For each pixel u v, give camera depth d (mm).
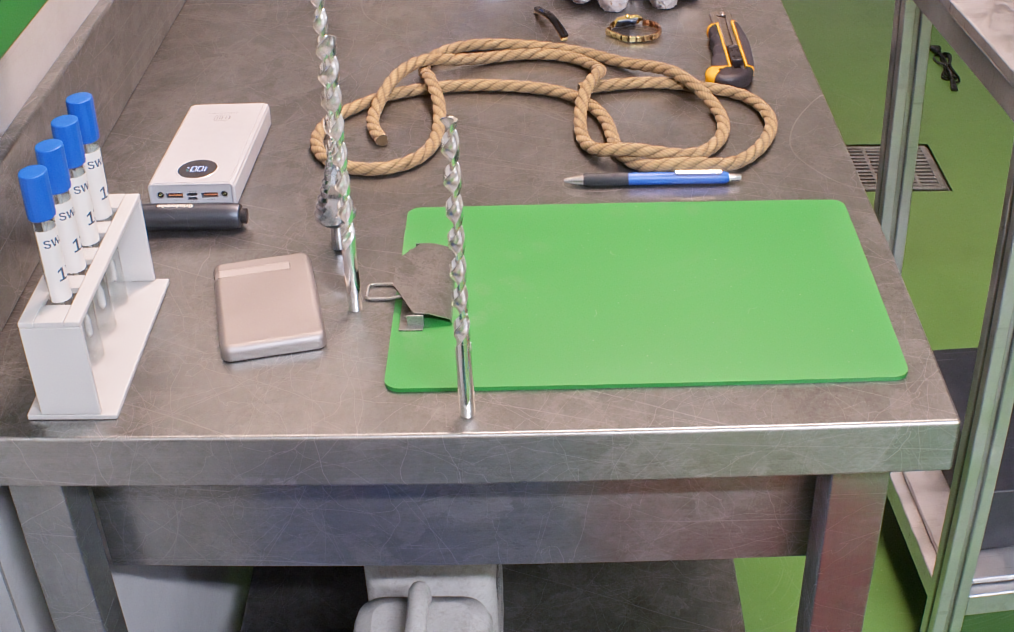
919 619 1869
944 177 3210
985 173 2951
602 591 1637
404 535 996
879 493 903
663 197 1075
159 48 1361
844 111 3217
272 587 1653
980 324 2468
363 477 855
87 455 847
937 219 2787
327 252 1018
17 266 971
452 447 841
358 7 1433
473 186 1097
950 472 1866
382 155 1146
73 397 846
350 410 859
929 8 1632
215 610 1627
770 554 1008
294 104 1236
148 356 912
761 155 1130
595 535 996
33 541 928
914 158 1840
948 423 834
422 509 982
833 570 941
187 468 851
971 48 1504
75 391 843
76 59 1105
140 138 1190
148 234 1048
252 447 842
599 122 1177
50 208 801
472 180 1105
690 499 978
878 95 3289
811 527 963
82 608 963
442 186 1098
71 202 841
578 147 1149
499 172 1115
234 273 976
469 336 819
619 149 1105
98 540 970
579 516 986
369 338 924
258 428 846
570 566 1674
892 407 846
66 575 945
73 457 848
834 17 3714
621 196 1077
